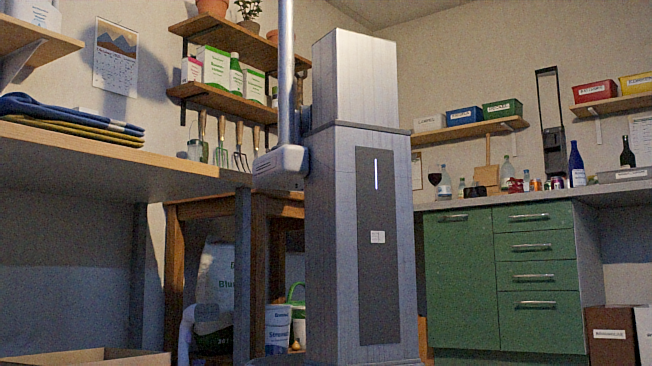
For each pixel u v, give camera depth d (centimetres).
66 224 219.6
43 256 211.0
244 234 203.9
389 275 162.1
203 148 273.9
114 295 232.7
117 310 233.0
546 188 321.6
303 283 301.0
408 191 170.5
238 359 196.8
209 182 197.7
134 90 250.9
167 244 253.8
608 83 312.5
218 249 251.1
